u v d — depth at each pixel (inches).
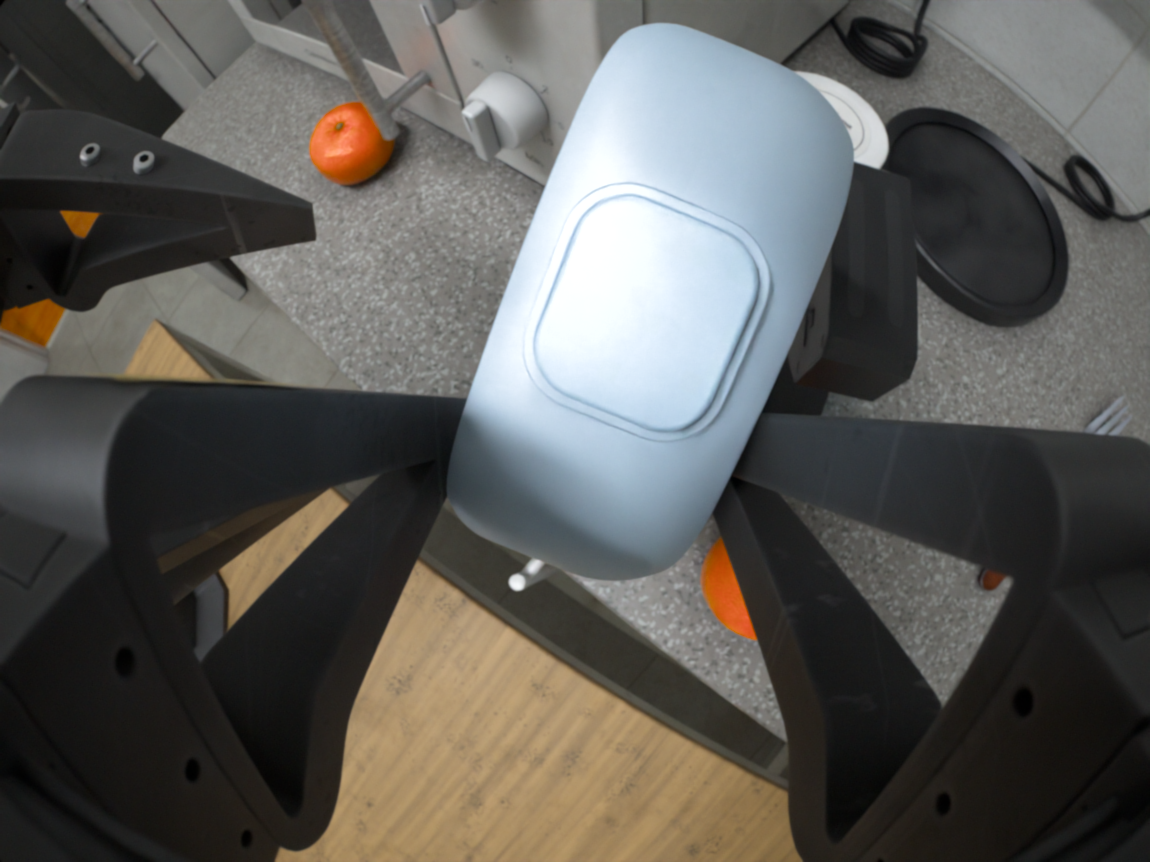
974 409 11.80
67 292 3.43
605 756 16.26
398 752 16.72
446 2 6.44
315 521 18.43
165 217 3.12
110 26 18.51
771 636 2.61
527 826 15.92
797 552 2.83
